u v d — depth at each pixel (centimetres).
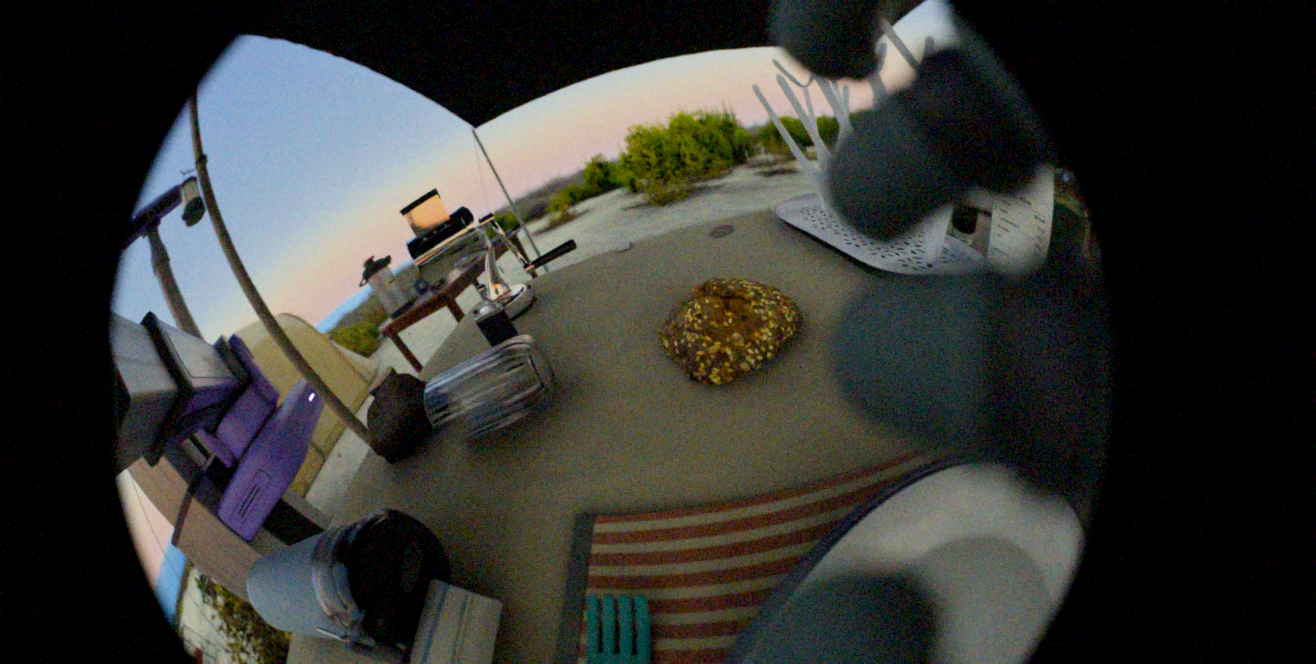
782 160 550.2
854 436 12.8
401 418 24.8
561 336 33.5
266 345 176.7
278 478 23.9
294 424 30.2
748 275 29.5
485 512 18.4
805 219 33.5
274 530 26.3
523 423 24.3
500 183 256.6
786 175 408.5
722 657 7.8
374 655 6.9
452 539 17.2
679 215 350.9
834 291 22.2
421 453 26.5
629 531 13.9
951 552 5.4
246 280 48.0
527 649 10.5
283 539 27.3
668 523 13.5
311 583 7.9
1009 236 6.9
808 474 12.6
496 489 19.7
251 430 23.1
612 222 457.1
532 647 10.6
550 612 11.9
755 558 10.6
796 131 832.6
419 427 26.3
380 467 27.5
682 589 10.8
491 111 197.8
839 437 13.2
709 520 12.8
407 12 45.6
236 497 17.3
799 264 27.6
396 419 24.5
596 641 9.6
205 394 9.9
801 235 33.2
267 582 7.8
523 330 39.4
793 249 30.7
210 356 13.7
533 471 19.7
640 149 590.5
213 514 12.8
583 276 47.4
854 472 11.2
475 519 18.1
